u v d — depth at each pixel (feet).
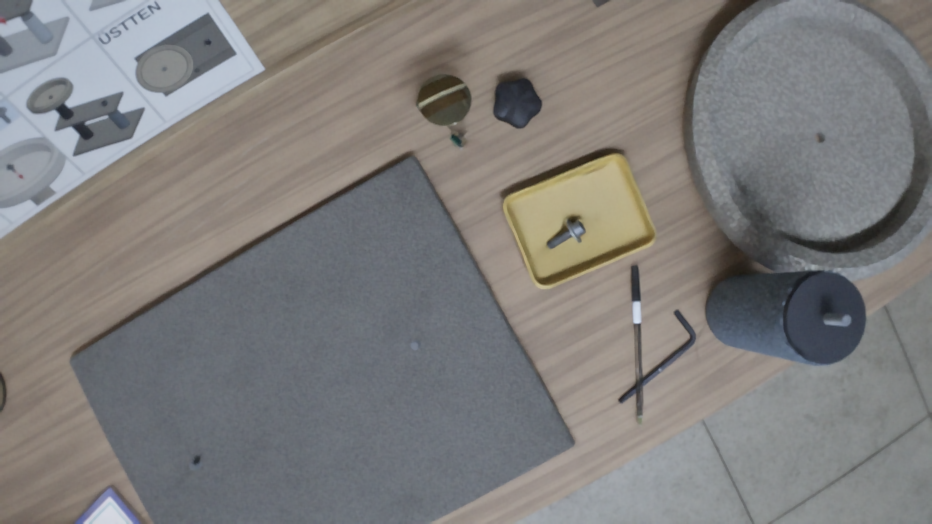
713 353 2.387
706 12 2.438
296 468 2.318
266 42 2.322
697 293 2.396
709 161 2.243
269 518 2.311
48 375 2.393
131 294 2.405
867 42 2.343
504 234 2.407
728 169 2.261
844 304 1.705
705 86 2.255
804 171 2.372
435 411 2.325
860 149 2.375
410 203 2.354
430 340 2.335
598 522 5.140
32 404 2.389
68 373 2.393
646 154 2.416
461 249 2.347
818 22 2.341
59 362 2.395
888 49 2.291
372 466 2.318
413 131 2.423
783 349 1.772
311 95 2.431
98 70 2.099
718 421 5.167
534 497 2.369
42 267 2.410
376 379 2.330
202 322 2.340
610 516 5.141
